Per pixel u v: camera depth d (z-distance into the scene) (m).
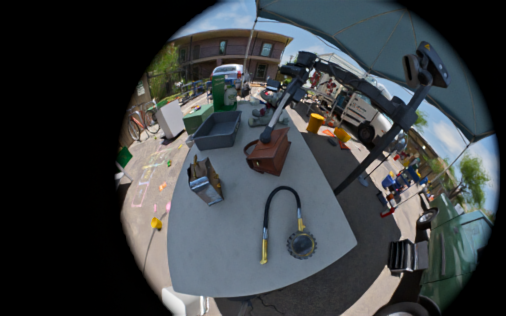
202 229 0.135
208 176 0.141
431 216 1.239
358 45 0.799
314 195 0.327
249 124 0.418
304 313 0.337
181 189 0.147
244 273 0.124
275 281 0.137
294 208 0.275
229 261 0.126
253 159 0.255
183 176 0.168
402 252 0.796
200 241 0.116
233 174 0.263
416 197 3.025
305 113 3.237
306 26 0.516
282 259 0.178
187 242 0.091
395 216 1.539
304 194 0.316
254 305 0.287
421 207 2.705
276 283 0.134
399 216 1.594
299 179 0.347
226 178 0.245
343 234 0.269
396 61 0.651
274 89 0.237
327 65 0.221
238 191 0.240
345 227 0.287
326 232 0.259
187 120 0.663
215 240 0.139
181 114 0.694
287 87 0.245
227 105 0.426
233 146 0.327
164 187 0.391
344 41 0.807
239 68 1.971
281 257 0.181
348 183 0.607
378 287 0.573
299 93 0.266
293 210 0.270
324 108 4.282
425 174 4.687
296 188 0.320
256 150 0.277
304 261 0.190
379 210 1.469
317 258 0.203
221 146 0.290
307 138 2.039
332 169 1.670
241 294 0.086
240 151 0.326
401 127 0.283
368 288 0.573
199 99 1.926
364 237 1.048
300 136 0.535
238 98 2.637
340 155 2.087
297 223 0.250
